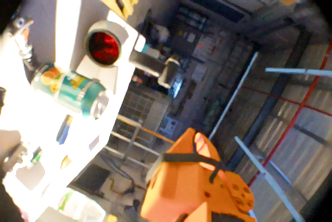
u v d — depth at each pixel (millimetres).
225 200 90
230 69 6628
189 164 107
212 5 4750
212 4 4684
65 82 216
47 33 211
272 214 2861
